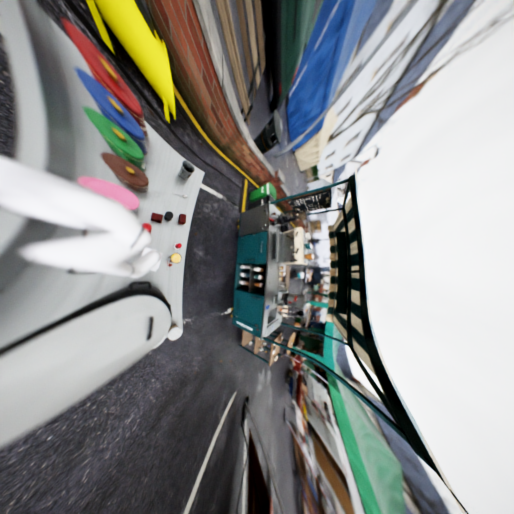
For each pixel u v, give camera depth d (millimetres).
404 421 802
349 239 1535
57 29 526
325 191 1351
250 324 1778
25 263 398
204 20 1236
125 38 1084
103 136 478
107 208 224
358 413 3959
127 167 477
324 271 9996
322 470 6337
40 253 214
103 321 312
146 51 1098
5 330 401
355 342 1312
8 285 395
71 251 221
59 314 429
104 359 317
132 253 285
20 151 389
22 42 438
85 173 470
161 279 674
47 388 289
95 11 1063
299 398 4747
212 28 1307
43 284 414
